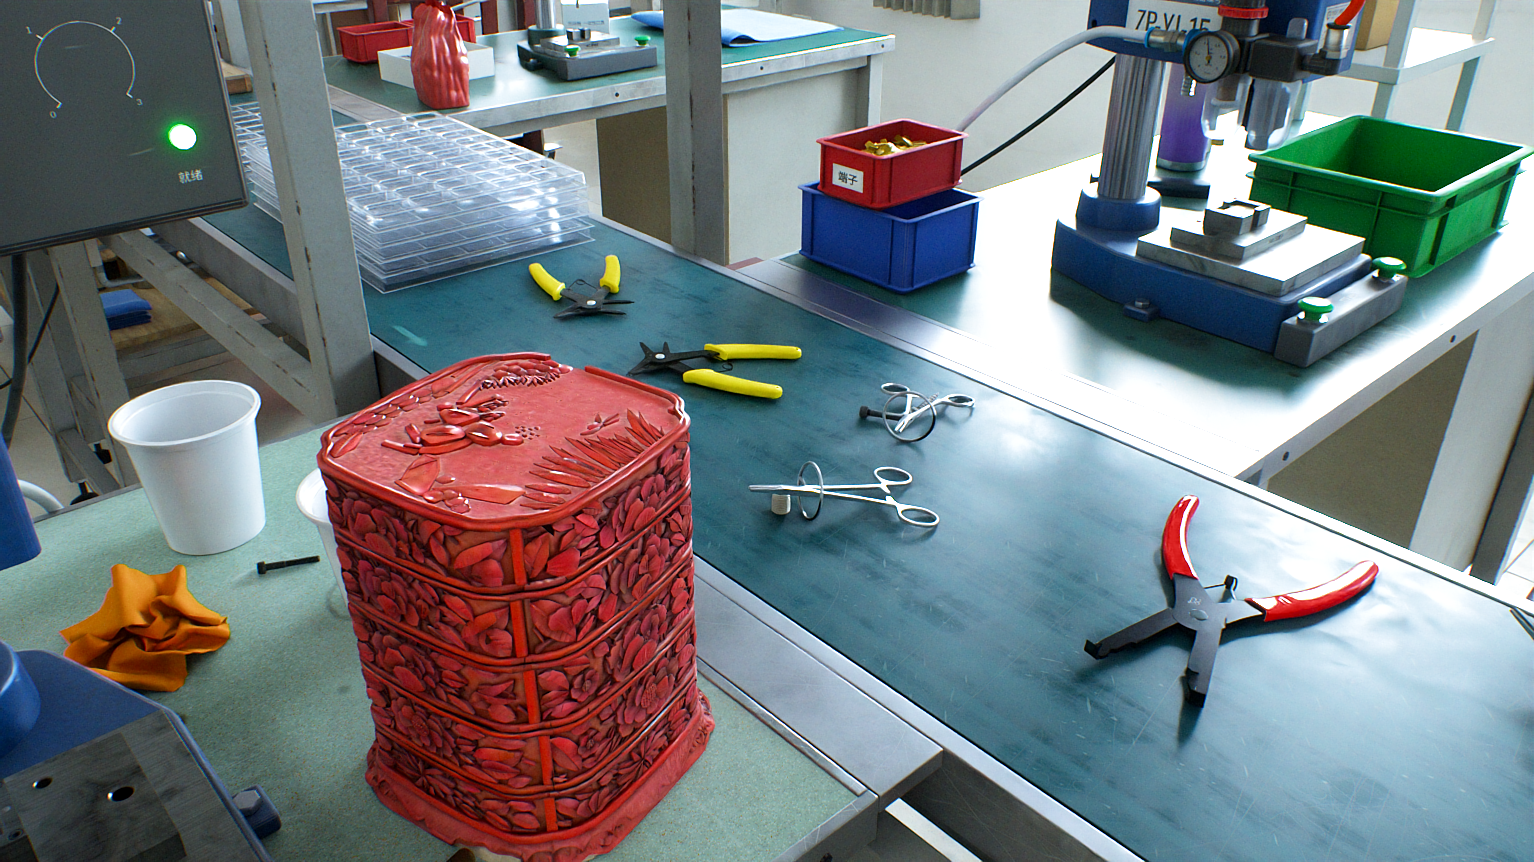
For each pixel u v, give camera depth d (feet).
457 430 1.813
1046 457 3.064
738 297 4.030
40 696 1.978
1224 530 2.762
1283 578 2.594
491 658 1.698
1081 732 2.165
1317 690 2.269
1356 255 3.886
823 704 2.224
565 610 1.685
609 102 6.952
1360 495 5.368
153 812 1.623
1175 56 3.697
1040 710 2.217
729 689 2.260
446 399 1.924
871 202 3.956
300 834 1.946
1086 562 2.645
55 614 2.464
